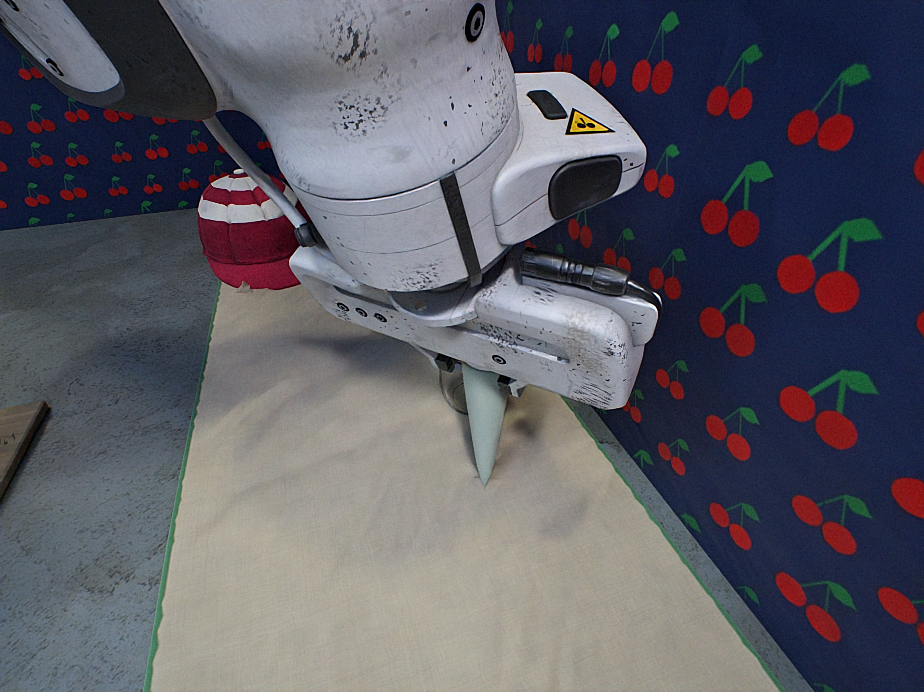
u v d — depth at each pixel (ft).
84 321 1.919
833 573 0.807
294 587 1.062
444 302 0.713
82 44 0.408
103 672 0.941
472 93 0.424
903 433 0.656
